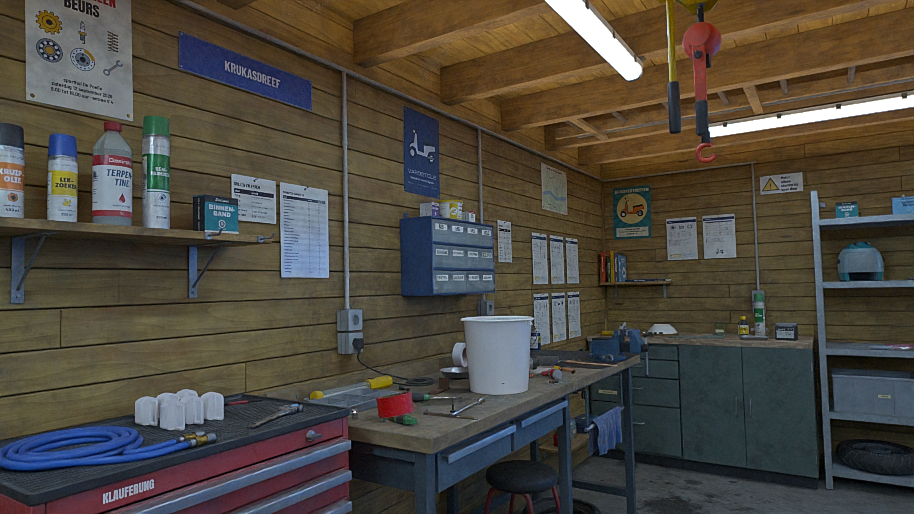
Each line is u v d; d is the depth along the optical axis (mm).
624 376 2998
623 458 4042
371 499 2208
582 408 4084
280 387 1870
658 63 2747
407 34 2086
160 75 1577
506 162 3275
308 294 1989
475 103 3010
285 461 1246
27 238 1297
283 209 1904
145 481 1030
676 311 4327
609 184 4641
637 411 3939
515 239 3325
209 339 1666
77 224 1201
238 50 1794
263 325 1826
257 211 1816
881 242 3648
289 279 1922
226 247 1726
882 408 3299
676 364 3806
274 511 1210
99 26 1446
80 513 940
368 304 2245
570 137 3637
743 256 4085
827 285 3427
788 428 3440
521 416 1963
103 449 1092
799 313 3886
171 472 1071
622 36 2252
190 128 1646
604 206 4659
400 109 2472
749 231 4067
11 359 1263
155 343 1533
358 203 2222
